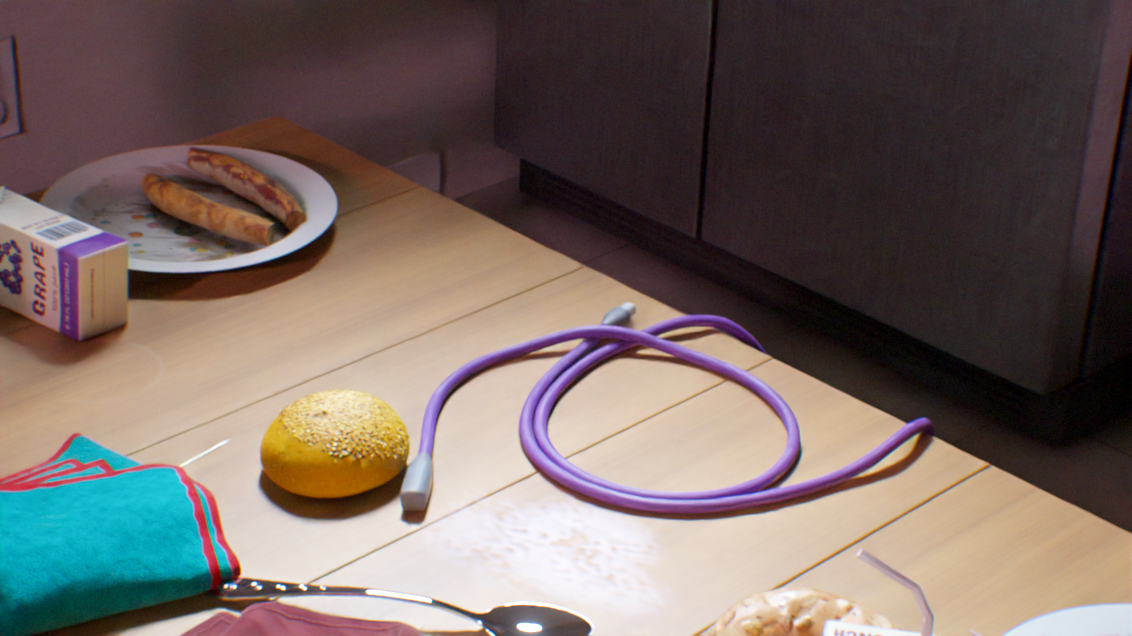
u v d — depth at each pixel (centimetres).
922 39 253.2
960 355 263.7
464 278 136.0
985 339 260.3
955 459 119.8
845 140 266.1
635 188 294.7
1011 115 247.7
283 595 105.5
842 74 263.2
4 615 101.8
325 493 113.1
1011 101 247.1
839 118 265.7
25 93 262.3
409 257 138.1
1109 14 235.6
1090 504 255.8
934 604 108.2
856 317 280.6
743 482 115.8
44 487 108.8
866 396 275.2
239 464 116.8
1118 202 252.0
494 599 107.1
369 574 108.6
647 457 118.8
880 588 109.2
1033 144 246.8
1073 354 257.8
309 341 128.4
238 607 105.9
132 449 117.7
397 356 127.3
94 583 103.4
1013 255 253.5
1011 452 265.0
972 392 270.8
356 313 131.6
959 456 120.1
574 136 300.1
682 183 288.1
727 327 131.3
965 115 252.2
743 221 282.4
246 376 124.7
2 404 121.2
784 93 270.7
